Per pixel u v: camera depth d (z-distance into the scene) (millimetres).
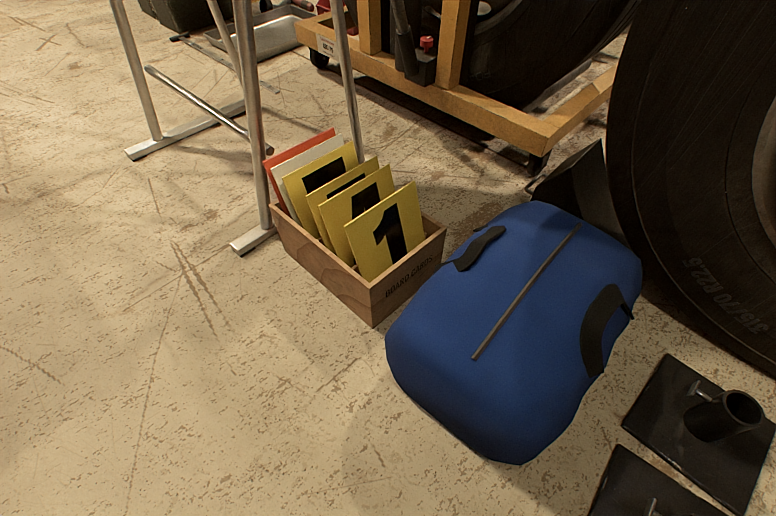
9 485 585
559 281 547
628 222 722
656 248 708
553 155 1142
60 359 710
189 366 709
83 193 981
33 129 1141
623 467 616
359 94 1322
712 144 556
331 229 679
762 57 470
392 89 1350
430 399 594
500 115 971
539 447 489
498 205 1001
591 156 857
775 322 645
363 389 693
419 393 611
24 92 1264
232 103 1262
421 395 611
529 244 593
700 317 738
